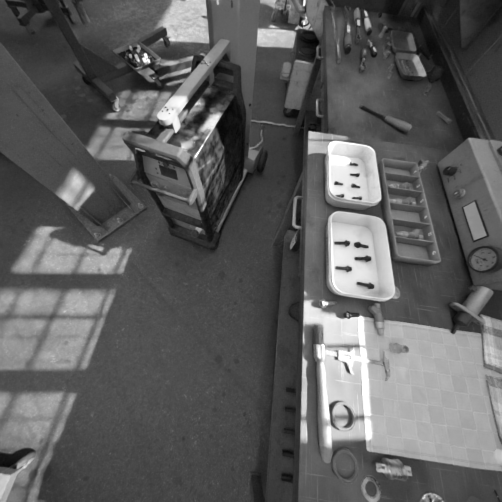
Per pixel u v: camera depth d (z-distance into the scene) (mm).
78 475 1025
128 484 1021
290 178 1817
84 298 1349
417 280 549
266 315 1361
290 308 1190
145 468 1046
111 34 2570
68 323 1287
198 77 844
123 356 1232
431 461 405
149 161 885
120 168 1772
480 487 394
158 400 1157
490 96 812
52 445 1063
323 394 421
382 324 480
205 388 1189
